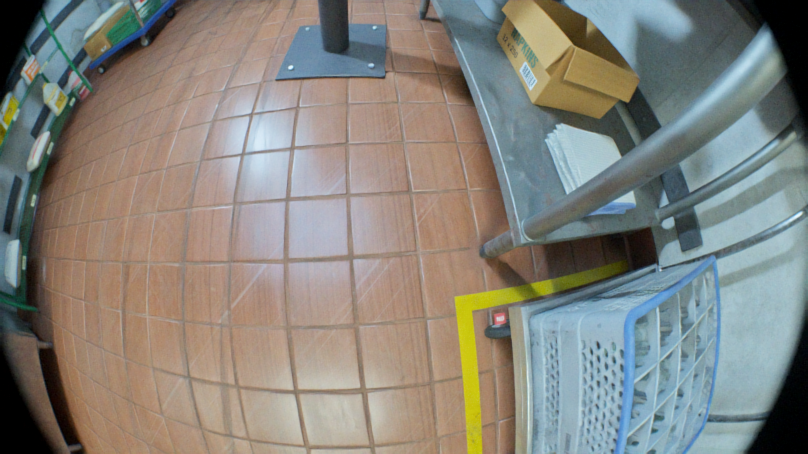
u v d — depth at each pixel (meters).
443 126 0.758
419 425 0.488
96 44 0.510
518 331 0.427
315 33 0.852
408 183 0.683
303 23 0.897
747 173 0.170
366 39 0.857
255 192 0.627
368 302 0.575
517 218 0.439
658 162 0.161
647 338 0.238
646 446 0.153
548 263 0.654
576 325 0.303
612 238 0.709
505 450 0.471
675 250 0.493
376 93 0.774
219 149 0.655
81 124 0.617
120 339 0.416
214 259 0.557
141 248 0.525
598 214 0.468
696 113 0.100
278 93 0.742
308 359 0.516
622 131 0.591
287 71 0.763
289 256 0.588
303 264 0.586
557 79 0.456
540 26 0.420
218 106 0.709
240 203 0.614
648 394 0.201
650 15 0.359
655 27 0.367
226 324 0.513
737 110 0.054
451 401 0.516
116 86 0.719
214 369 0.467
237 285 0.547
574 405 0.268
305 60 0.789
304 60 0.788
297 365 0.507
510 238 0.473
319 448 0.441
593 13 0.611
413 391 0.517
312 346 0.527
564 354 0.318
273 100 0.730
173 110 0.688
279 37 0.853
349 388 0.505
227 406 0.440
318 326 0.546
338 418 0.476
